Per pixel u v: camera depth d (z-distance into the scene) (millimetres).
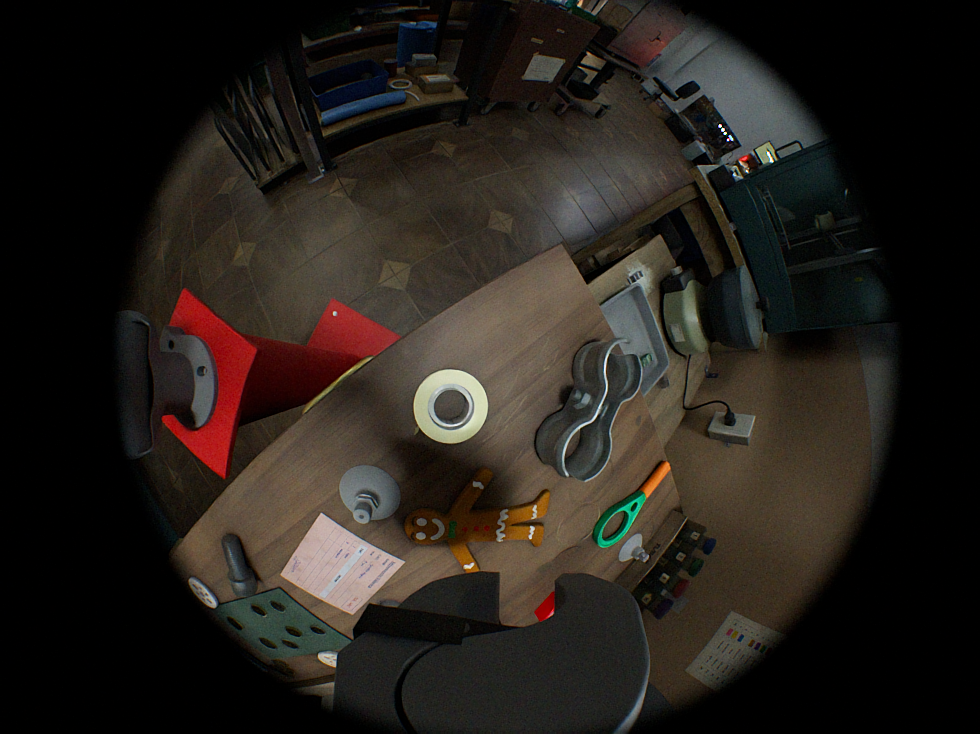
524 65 672
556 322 220
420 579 161
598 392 188
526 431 205
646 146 1715
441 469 177
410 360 173
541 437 198
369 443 158
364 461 155
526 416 206
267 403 222
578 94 1038
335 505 142
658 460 279
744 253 435
